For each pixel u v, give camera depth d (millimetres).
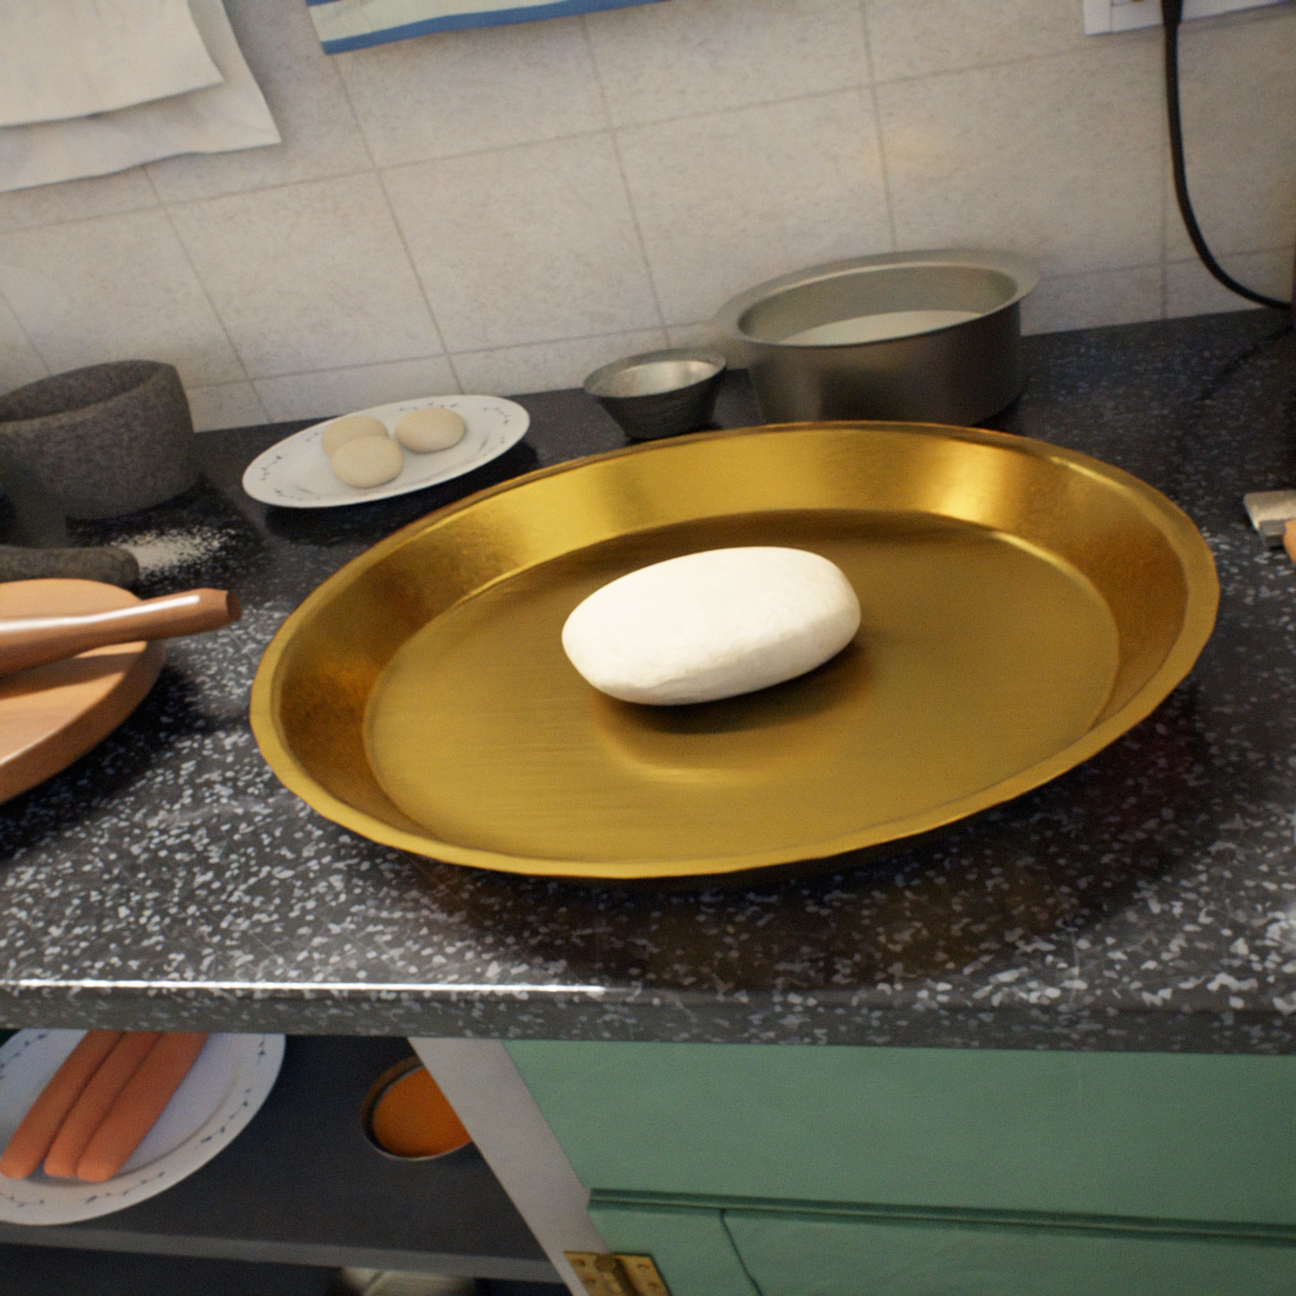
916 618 536
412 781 500
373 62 773
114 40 729
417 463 809
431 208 829
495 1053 502
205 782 536
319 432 870
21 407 855
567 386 901
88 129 797
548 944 412
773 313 775
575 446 796
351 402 939
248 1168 791
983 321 666
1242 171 736
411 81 777
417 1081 792
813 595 496
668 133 773
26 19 737
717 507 656
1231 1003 344
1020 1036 366
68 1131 807
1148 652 450
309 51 774
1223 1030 350
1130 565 505
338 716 530
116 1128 797
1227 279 740
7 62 754
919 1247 501
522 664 565
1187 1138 432
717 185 789
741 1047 438
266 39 773
